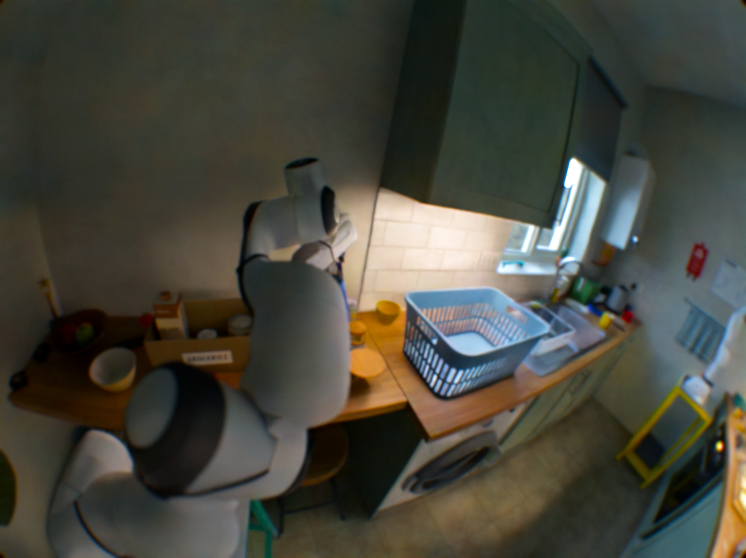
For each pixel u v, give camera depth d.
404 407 0.722
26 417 0.271
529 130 0.636
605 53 0.904
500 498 1.118
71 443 0.466
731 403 0.534
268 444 0.196
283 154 0.735
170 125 0.560
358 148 0.807
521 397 0.758
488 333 1.033
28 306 0.392
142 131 0.528
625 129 1.270
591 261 1.744
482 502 1.103
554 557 0.698
